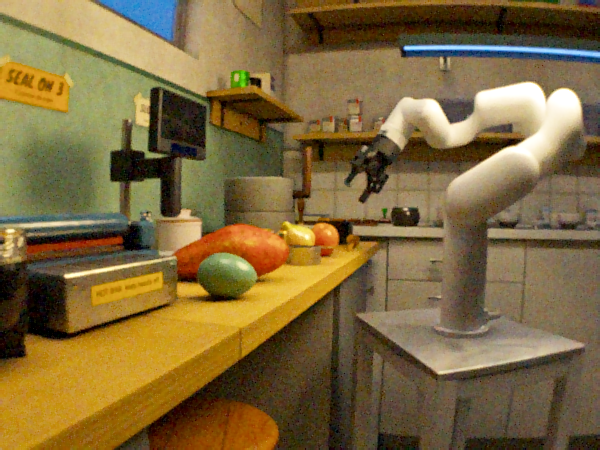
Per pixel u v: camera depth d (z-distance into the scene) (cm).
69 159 91.6
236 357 44.9
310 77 226.9
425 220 212.1
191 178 144.8
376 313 109.7
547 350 73.2
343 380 122.9
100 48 98.3
